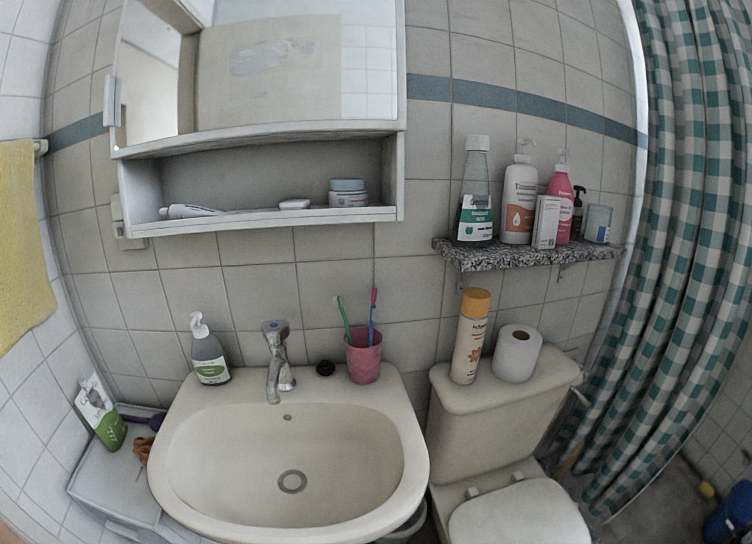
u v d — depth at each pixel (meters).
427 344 0.643
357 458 0.498
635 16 0.395
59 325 0.422
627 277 0.676
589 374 0.759
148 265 0.491
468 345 0.539
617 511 0.484
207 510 0.328
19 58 0.171
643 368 0.547
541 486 0.551
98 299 0.490
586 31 0.443
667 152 0.434
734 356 0.268
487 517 0.500
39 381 0.311
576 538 0.359
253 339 0.577
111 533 0.307
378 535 0.278
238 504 0.370
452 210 0.548
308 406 0.511
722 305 0.299
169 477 0.307
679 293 0.460
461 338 0.546
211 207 0.476
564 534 0.384
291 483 0.436
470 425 0.546
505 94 0.485
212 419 0.467
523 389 0.539
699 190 0.370
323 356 0.614
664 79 0.372
